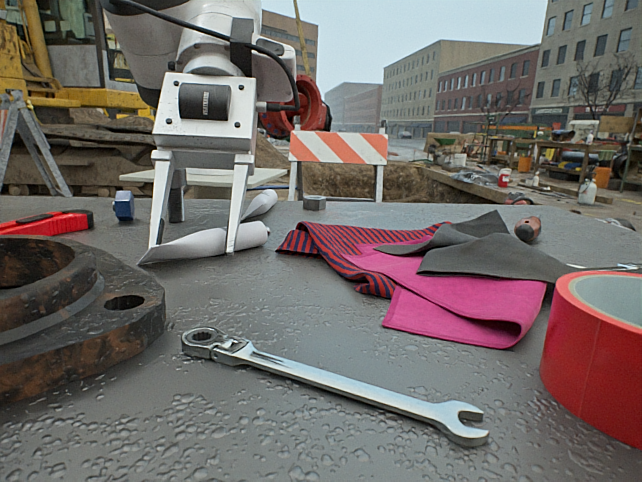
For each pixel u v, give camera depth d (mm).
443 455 162
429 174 10424
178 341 238
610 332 171
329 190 10594
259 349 233
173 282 324
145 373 207
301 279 340
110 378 202
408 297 297
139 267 353
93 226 478
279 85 475
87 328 209
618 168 8456
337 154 2603
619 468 159
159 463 153
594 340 177
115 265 300
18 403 182
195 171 1096
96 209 566
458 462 159
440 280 314
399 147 21256
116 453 157
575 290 205
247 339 243
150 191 4647
